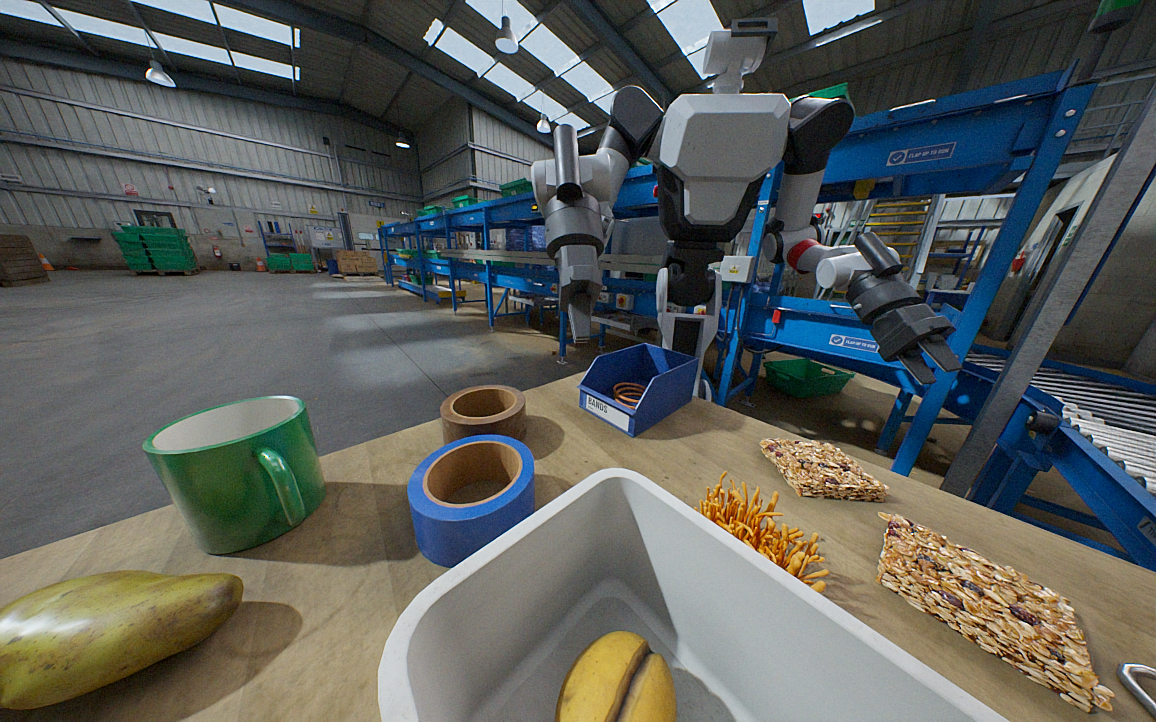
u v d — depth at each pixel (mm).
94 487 1215
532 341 3579
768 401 2286
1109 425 883
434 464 254
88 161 8348
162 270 8024
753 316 1613
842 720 121
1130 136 767
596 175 421
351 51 8480
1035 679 171
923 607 203
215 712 145
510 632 154
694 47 6684
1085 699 159
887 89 6787
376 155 12626
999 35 5615
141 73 8475
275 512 228
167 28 7337
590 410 440
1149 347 3310
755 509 230
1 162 7571
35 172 7903
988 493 1119
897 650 111
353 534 239
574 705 124
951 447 1790
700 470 332
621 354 501
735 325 1613
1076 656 167
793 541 206
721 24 6147
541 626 171
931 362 1146
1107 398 1088
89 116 8213
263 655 166
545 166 423
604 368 477
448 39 7594
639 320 2639
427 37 7622
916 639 188
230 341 3064
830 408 2219
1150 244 3318
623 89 645
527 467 256
